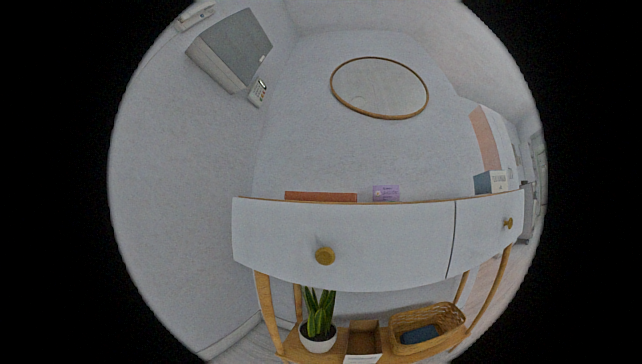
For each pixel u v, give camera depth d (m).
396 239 0.169
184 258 0.200
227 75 0.303
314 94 0.659
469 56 0.474
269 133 0.663
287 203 0.215
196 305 0.144
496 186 0.172
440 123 0.483
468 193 0.391
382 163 0.512
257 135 0.645
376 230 0.179
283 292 0.474
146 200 0.107
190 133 0.267
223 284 0.323
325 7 0.549
